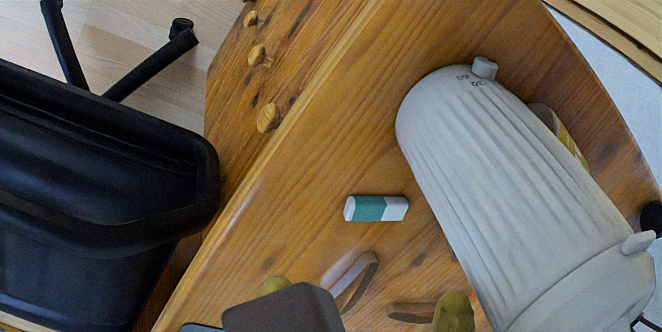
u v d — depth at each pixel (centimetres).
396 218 38.7
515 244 19.5
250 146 51.9
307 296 8.8
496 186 21.8
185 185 56.8
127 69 96.7
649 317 58.1
